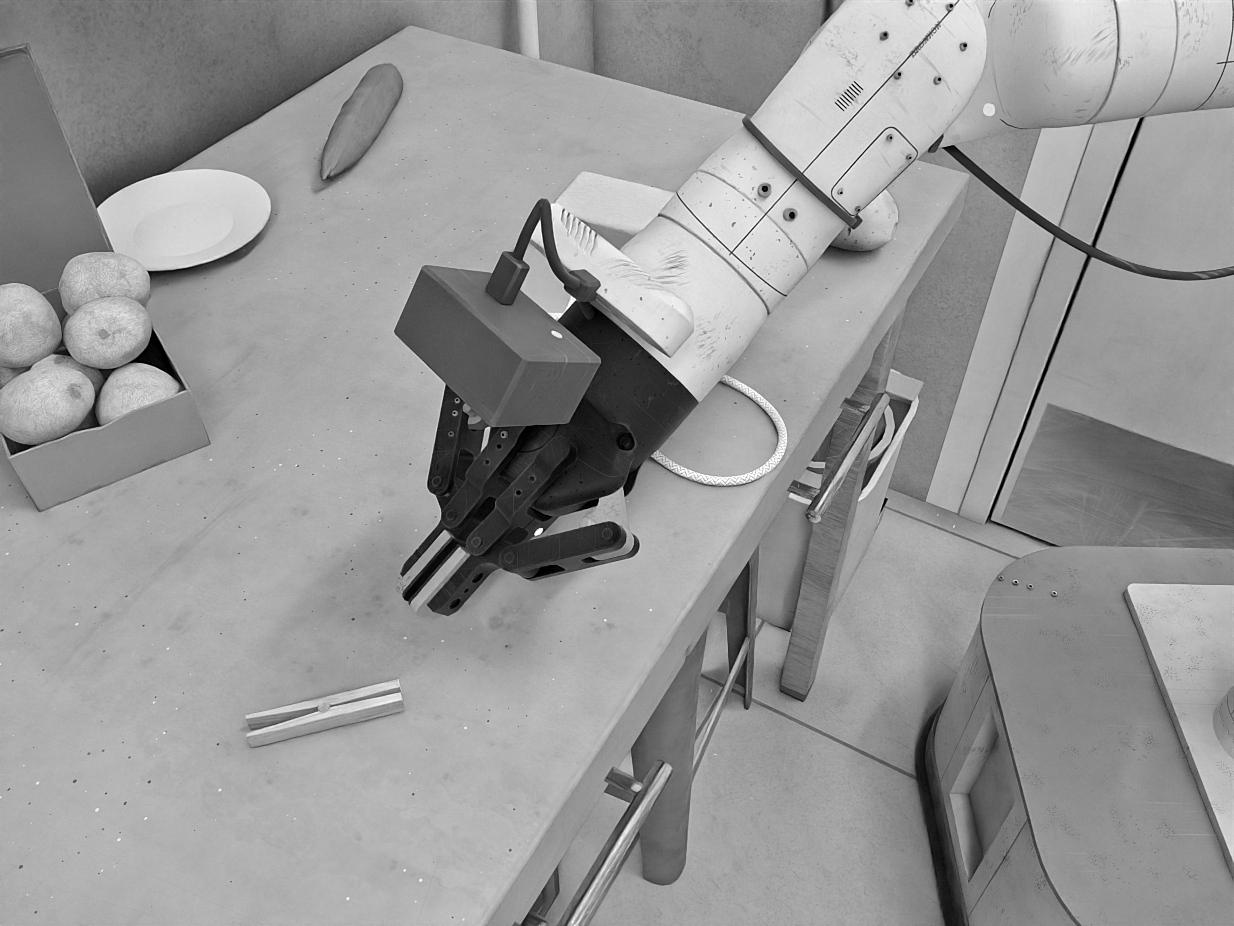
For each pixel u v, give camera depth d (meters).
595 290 0.425
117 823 0.474
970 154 1.221
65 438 0.584
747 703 1.340
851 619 1.449
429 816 0.476
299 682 0.525
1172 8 0.462
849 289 0.746
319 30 0.958
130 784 0.487
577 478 0.477
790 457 0.637
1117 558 1.139
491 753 0.497
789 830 1.241
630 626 0.547
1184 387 1.268
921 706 1.355
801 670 1.315
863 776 1.288
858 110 0.449
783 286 0.478
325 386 0.677
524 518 0.486
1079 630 1.074
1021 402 1.395
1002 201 1.237
